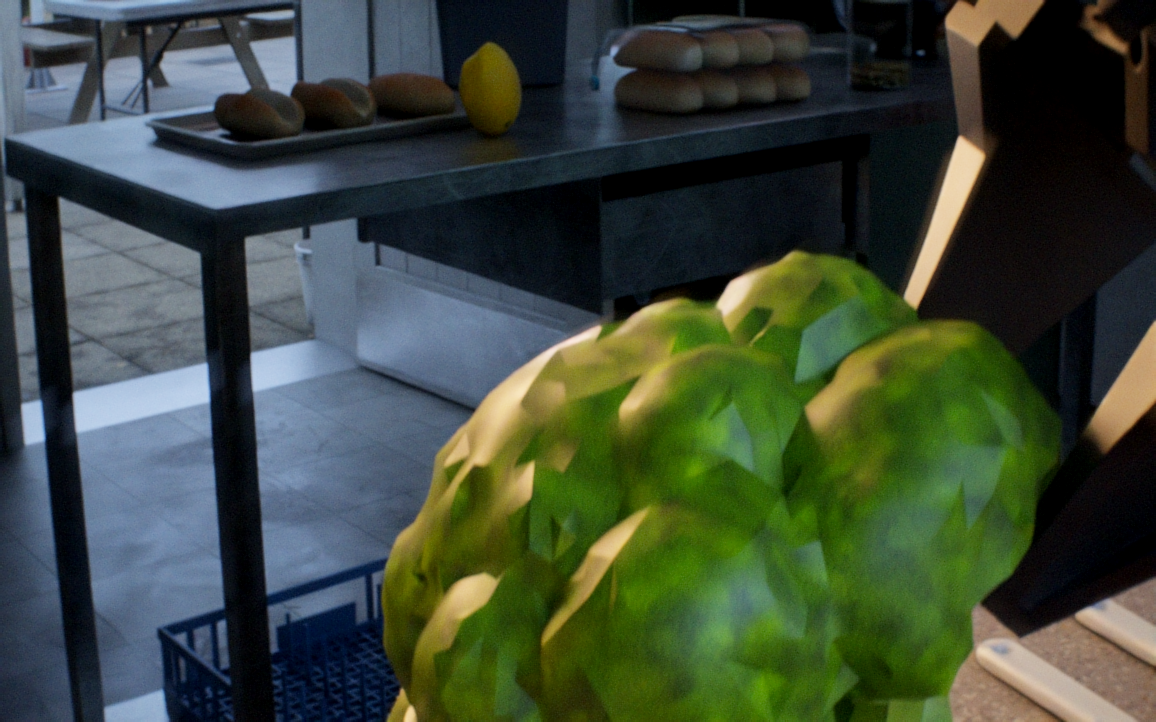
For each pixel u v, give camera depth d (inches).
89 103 326.17
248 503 68.25
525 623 11.16
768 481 11.06
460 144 75.66
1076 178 14.38
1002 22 14.36
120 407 166.37
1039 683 25.32
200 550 132.88
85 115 326.11
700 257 84.56
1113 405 10.97
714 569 10.36
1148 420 10.65
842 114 83.85
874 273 180.44
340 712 81.52
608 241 80.72
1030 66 14.06
